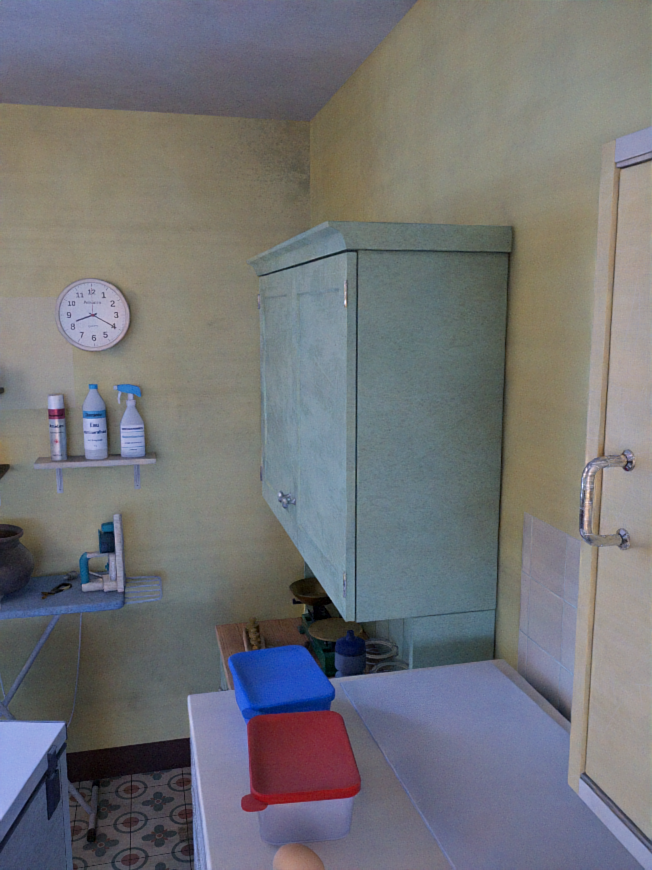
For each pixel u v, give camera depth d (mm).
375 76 2073
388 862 854
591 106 1103
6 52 2098
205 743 1090
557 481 1234
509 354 1379
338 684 1263
